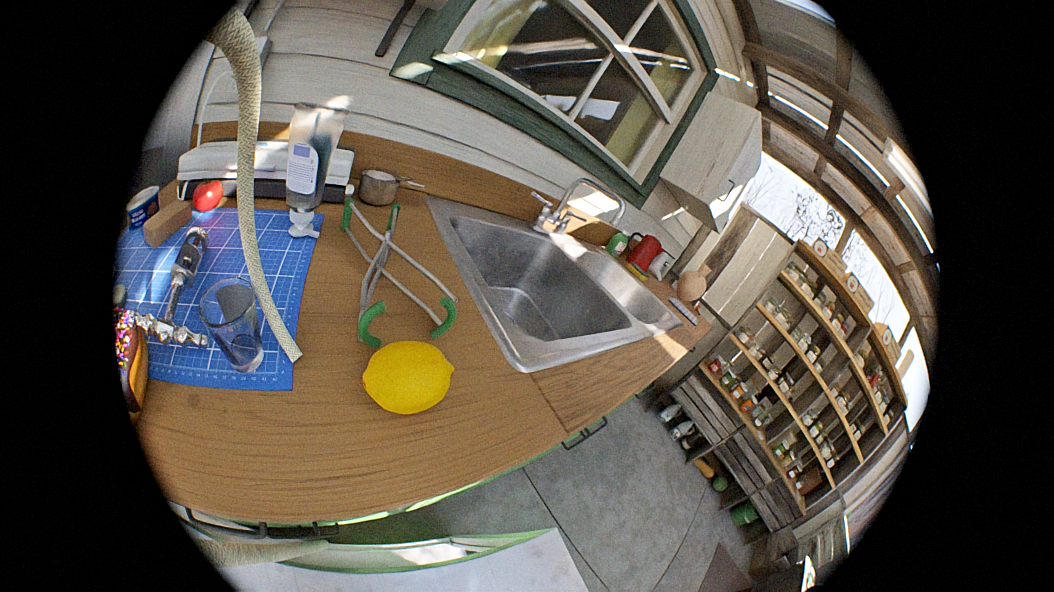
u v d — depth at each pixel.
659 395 1.986
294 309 0.161
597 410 0.263
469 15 0.330
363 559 0.313
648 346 0.481
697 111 0.789
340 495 0.089
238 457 0.055
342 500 0.087
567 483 0.997
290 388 0.116
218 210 0.146
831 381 0.678
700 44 0.493
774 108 0.783
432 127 0.477
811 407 0.844
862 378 0.442
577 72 2.240
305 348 0.148
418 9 0.238
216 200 0.132
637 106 0.835
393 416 0.154
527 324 0.677
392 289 0.258
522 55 2.328
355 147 0.394
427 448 0.148
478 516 0.711
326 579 0.072
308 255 0.215
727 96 0.798
